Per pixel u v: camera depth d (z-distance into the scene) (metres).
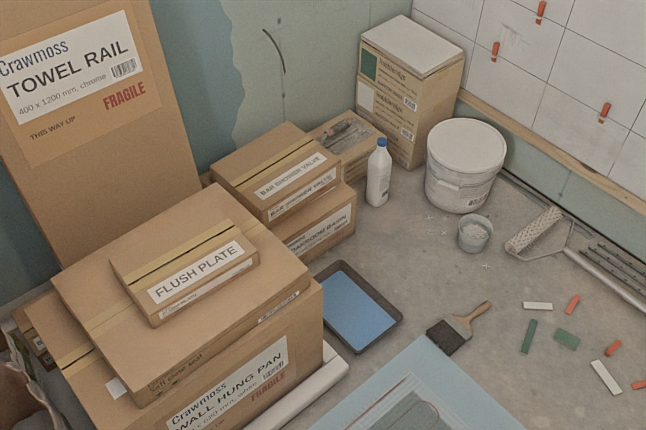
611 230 2.110
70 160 1.495
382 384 1.792
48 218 1.535
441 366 1.830
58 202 1.531
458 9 2.128
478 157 2.073
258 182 1.895
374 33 2.174
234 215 1.538
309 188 1.928
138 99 1.533
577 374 1.814
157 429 1.356
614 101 1.839
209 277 1.348
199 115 1.918
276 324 1.441
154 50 1.495
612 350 1.852
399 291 2.004
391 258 2.092
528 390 1.781
